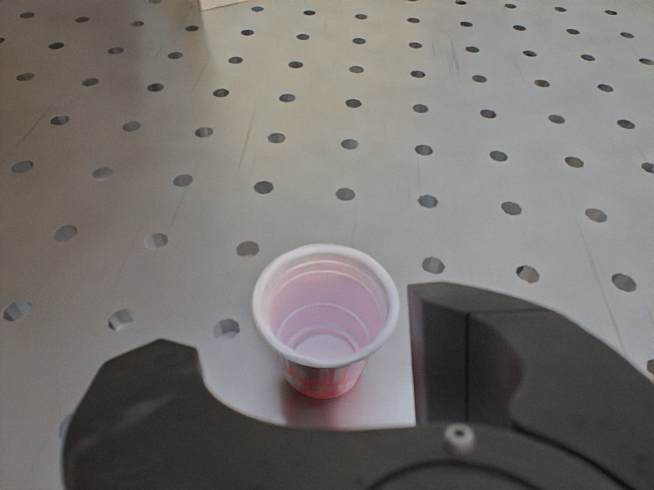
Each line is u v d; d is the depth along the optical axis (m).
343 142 0.328
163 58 0.390
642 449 0.058
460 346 0.107
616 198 0.296
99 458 0.068
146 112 0.339
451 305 0.109
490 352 0.095
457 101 0.363
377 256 0.257
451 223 0.276
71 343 0.217
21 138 0.314
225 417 0.073
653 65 0.412
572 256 0.263
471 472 0.058
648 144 0.335
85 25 0.424
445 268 0.254
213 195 0.285
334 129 0.334
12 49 0.391
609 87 0.387
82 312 0.228
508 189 0.298
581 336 0.085
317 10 0.463
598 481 0.054
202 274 0.245
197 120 0.335
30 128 0.322
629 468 0.056
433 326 0.116
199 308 0.231
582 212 0.286
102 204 0.276
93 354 0.213
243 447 0.066
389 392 0.206
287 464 0.062
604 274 0.255
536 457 0.059
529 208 0.287
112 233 0.262
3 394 0.200
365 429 0.067
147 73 0.374
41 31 0.413
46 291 0.235
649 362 0.225
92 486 0.062
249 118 0.339
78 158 0.303
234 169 0.301
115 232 0.262
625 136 0.340
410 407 0.202
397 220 0.276
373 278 0.187
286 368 0.184
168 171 0.298
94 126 0.326
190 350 0.106
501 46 0.426
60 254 0.251
